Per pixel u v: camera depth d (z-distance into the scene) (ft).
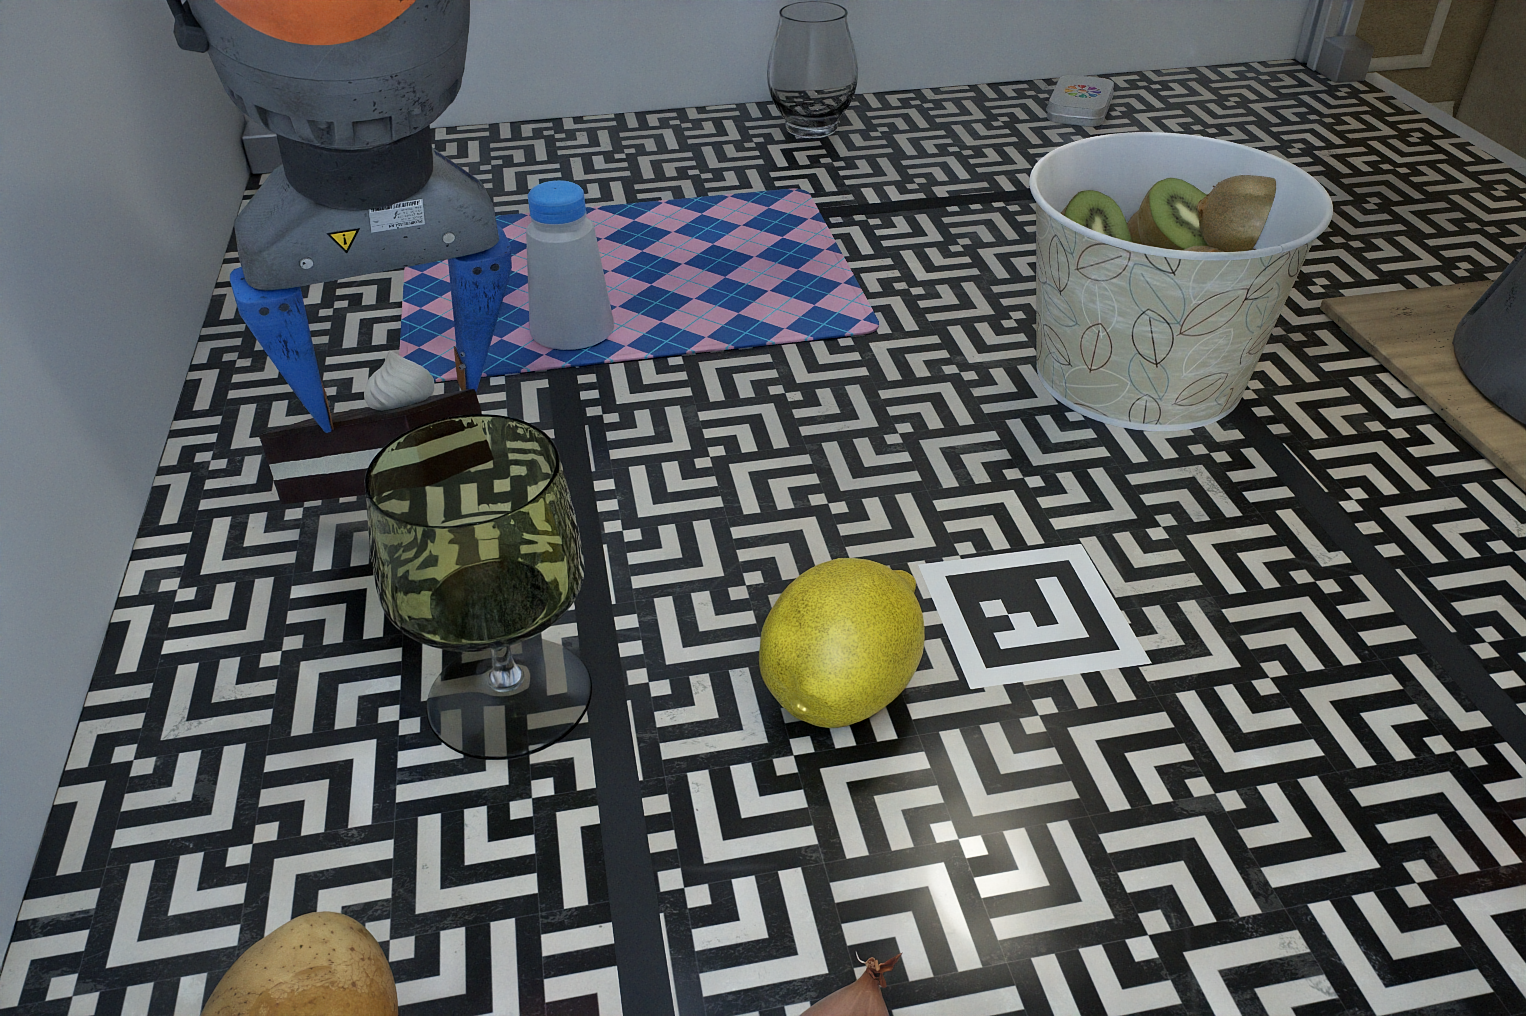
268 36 1.428
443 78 1.580
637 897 1.739
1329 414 2.672
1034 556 2.309
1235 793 1.875
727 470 2.528
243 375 2.826
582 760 1.934
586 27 3.889
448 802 1.872
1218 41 4.348
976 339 2.929
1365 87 4.221
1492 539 2.340
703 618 2.185
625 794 1.881
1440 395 2.670
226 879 1.768
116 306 2.431
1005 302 3.068
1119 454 2.562
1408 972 1.642
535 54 3.909
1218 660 2.095
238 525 2.399
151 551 2.339
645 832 1.826
